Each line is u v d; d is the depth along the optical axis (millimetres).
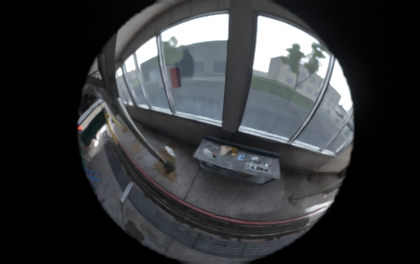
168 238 627
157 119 2530
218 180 2020
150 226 734
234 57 811
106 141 2392
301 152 1345
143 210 1131
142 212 1007
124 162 1905
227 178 2060
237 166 1472
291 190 1489
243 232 896
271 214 1137
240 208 1427
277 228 735
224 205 1514
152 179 1790
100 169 1165
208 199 1630
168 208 1253
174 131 2595
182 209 1346
